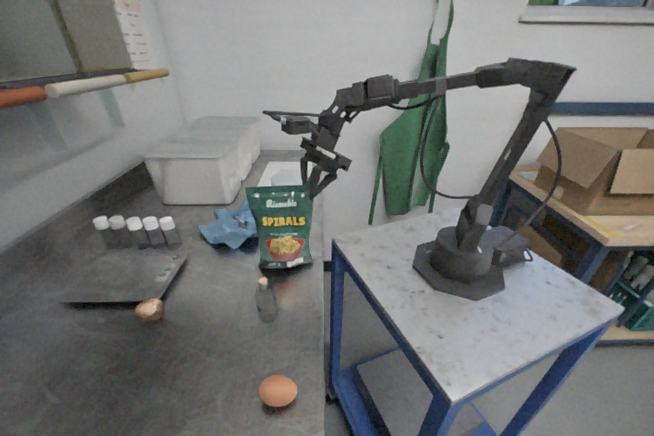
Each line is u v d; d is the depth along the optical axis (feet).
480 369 1.558
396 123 4.627
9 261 1.991
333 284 2.857
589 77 4.535
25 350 1.676
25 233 2.138
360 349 4.901
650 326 4.525
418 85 1.648
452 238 2.161
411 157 4.851
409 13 4.036
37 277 2.187
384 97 1.651
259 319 1.883
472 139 5.026
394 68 4.402
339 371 3.884
